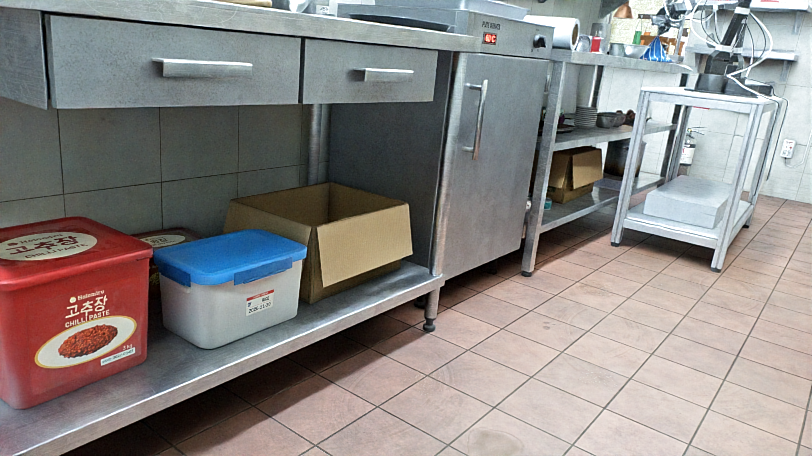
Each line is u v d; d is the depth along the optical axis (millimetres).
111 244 1112
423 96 1472
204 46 971
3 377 986
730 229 2552
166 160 1620
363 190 1994
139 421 1279
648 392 1593
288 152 1958
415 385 1518
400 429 1338
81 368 1057
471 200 1917
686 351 1849
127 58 878
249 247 1361
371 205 1807
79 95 838
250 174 1857
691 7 3027
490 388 1538
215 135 1723
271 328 1353
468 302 2051
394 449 1270
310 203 1840
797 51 4229
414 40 1372
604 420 1448
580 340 1852
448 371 1599
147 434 1241
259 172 1883
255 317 1309
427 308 1793
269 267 1285
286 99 1133
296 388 1454
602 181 3326
